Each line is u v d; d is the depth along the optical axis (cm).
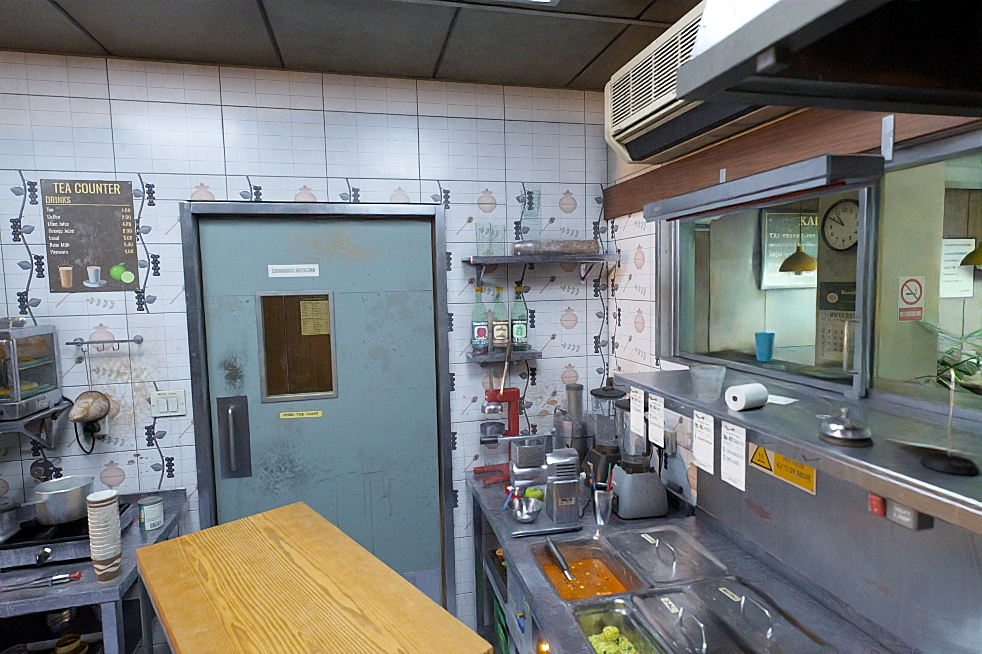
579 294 252.0
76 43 189.0
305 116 218.3
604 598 139.7
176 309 212.2
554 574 163.6
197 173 210.5
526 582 148.5
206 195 211.8
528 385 249.2
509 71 221.4
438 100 230.4
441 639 115.9
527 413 250.1
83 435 204.5
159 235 208.9
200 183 211.0
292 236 225.5
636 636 131.3
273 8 167.7
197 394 214.8
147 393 211.8
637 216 225.7
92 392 201.8
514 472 180.4
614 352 251.3
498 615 236.5
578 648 121.6
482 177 237.3
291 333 415.9
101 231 203.9
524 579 150.0
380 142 226.0
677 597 139.9
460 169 234.7
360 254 232.5
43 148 198.1
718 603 137.0
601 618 137.6
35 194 198.5
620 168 238.5
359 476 239.2
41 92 196.8
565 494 182.6
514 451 182.5
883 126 116.8
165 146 207.3
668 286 212.5
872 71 89.2
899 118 114.1
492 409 227.6
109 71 201.3
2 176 195.8
